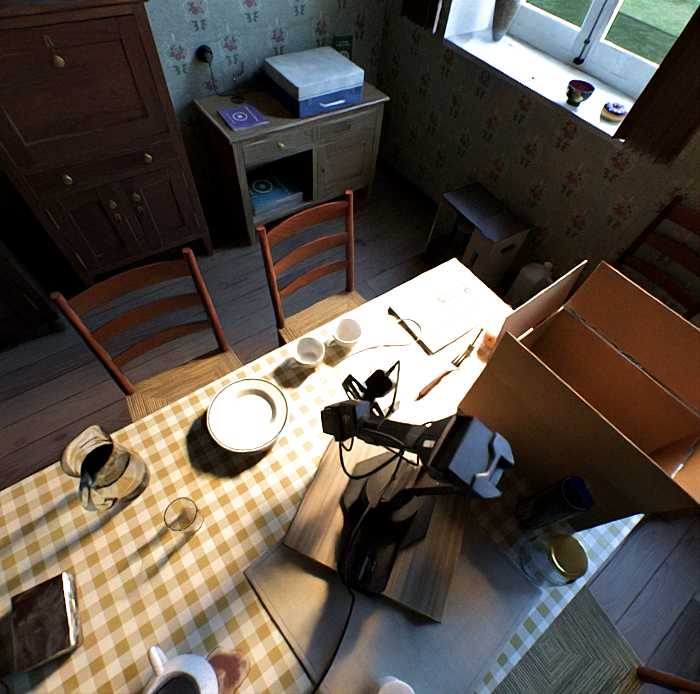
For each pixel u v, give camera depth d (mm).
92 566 825
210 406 994
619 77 1870
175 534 871
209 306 1305
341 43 2206
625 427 1053
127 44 1428
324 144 2206
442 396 1117
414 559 867
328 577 850
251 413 1008
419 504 853
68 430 1722
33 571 812
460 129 2247
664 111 1394
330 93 2004
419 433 617
